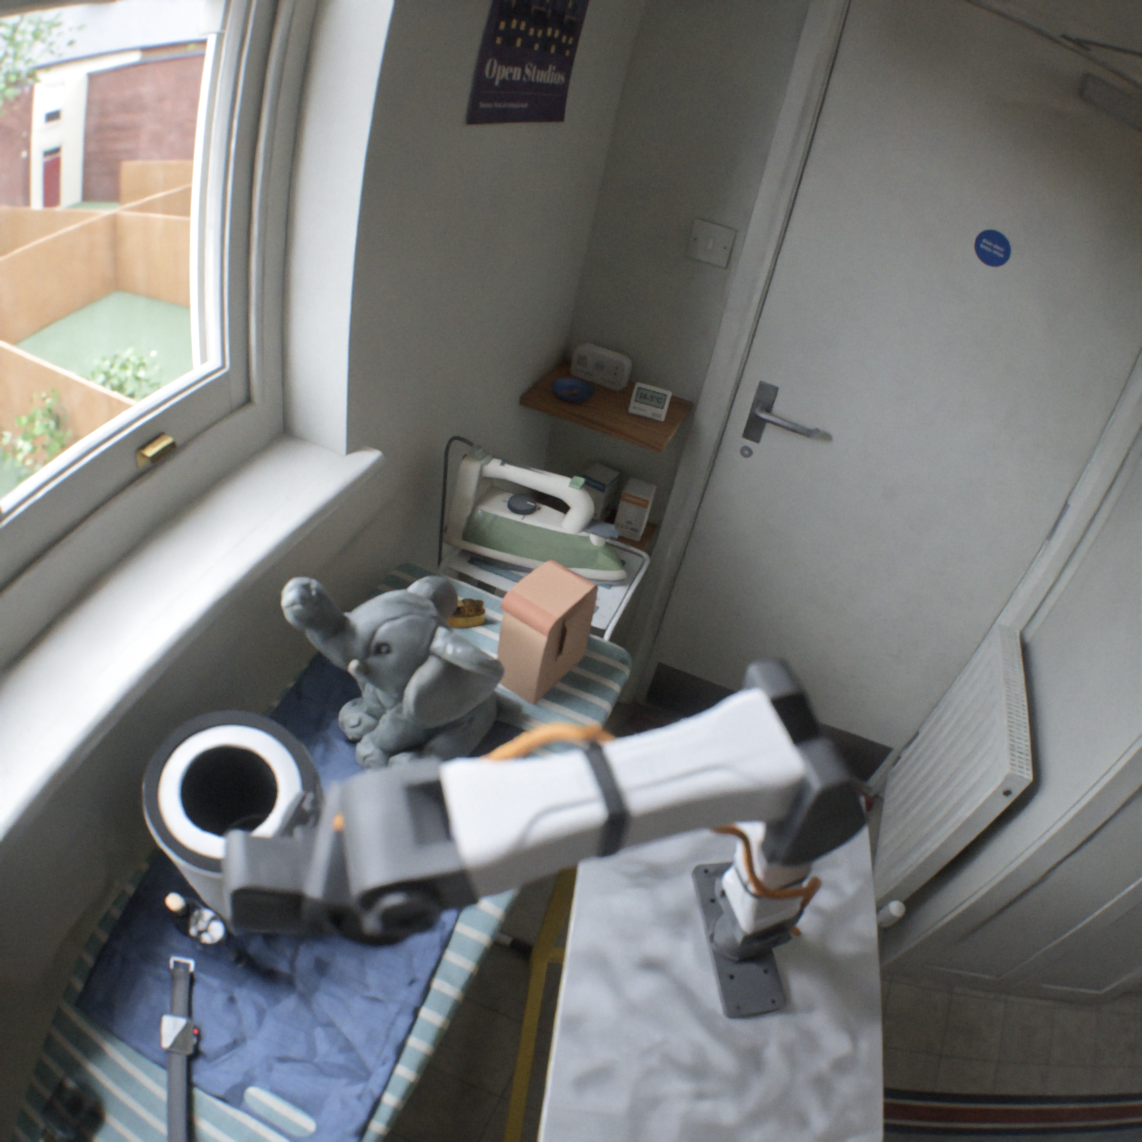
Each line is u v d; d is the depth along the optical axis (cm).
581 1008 61.7
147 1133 34.1
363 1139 42.7
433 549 126.5
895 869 143.7
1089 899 114.4
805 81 103.9
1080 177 95.3
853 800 38.0
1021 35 83.2
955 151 103.1
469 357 110.2
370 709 76.3
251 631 78.3
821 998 65.9
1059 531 135.7
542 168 103.3
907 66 96.4
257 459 82.3
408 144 68.5
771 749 37.1
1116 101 80.0
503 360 123.8
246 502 75.8
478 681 71.1
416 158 71.4
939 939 135.0
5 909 39.5
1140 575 108.5
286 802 54.5
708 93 112.4
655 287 139.6
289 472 81.7
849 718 185.9
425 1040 53.2
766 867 47.5
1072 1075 120.8
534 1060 121.9
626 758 36.6
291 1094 43.9
